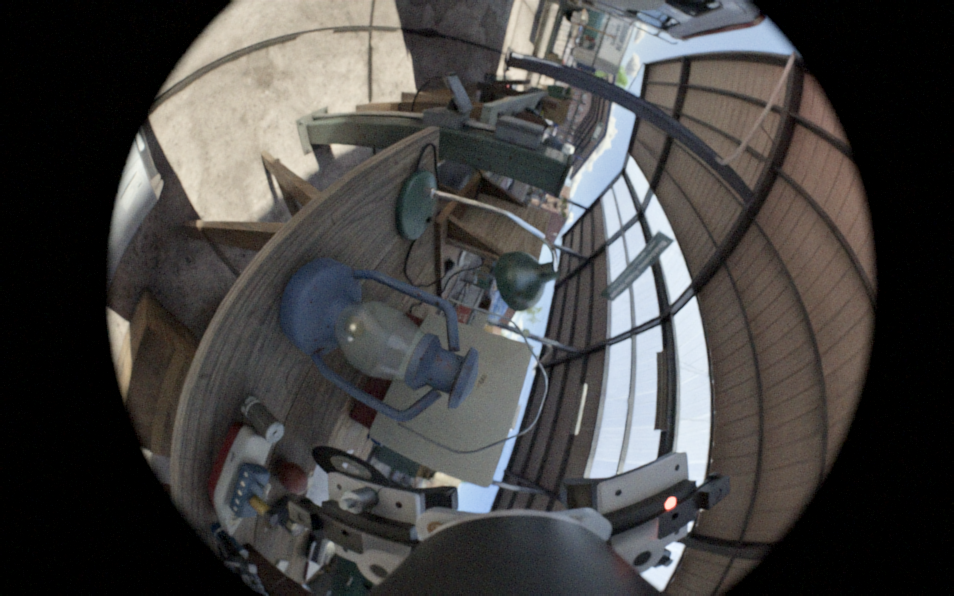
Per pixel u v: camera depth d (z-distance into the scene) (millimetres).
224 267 410
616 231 8912
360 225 300
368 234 330
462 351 489
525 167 530
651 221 6915
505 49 1741
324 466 228
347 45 418
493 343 502
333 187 222
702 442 2050
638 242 7520
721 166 1803
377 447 2892
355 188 254
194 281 269
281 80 290
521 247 711
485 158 543
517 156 512
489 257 675
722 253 2797
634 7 366
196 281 278
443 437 371
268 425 125
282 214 644
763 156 1237
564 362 8709
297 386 234
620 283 4528
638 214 7783
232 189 349
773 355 1226
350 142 584
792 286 980
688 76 2795
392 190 344
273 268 164
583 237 12979
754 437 997
